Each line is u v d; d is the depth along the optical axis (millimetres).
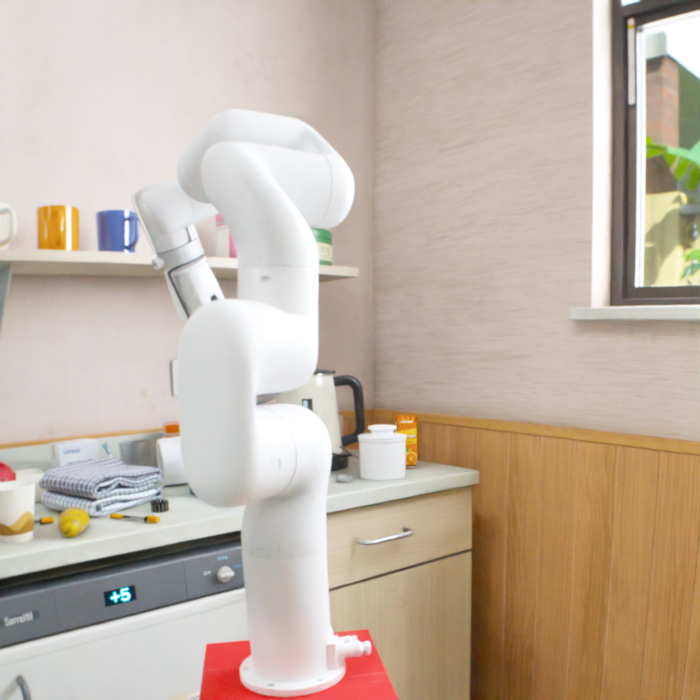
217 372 594
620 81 1310
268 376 634
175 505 1142
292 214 640
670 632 1368
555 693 1614
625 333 1343
